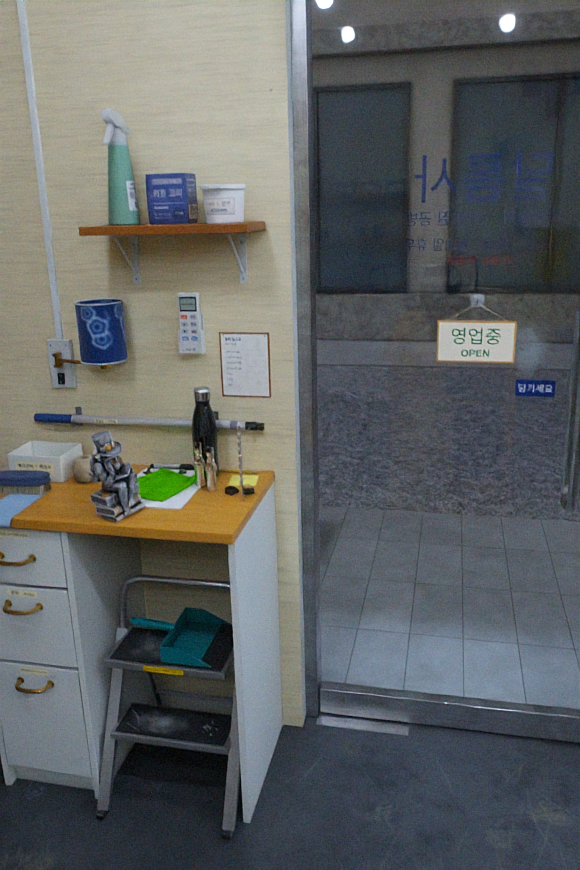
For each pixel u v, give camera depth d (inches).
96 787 80.51
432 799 79.86
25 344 83.97
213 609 89.18
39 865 72.97
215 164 73.51
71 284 80.59
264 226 73.82
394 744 88.14
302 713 90.96
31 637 76.18
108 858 73.59
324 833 75.90
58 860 73.49
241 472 73.22
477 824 76.49
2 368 85.52
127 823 77.75
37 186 78.11
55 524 70.41
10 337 84.11
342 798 80.33
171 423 81.53
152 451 84.57
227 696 92.59
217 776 83.89
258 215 74.10
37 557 72.99
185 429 82.85
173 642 79.16
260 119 71.33
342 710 92.80
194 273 77.29
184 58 71.15
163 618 91.13
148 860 73.26
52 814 79.14
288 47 69.77
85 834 76.50
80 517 71.02
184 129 73.14
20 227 79.89
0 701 79.76
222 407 81.11
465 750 86.86
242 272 75.71
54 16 72.56
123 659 76.66
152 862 73.02
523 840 74.41
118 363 82.20
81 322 75.88
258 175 72.94
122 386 82.93
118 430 84.70
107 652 81.11
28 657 77.07
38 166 76.99
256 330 77.69
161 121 73.38
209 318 78.40
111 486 69.43
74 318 81.72
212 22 69.66
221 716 80.74
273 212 73.70
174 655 75.41
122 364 82.13
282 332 77.16
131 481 70.24
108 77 73.20
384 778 82.97
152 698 94.44
